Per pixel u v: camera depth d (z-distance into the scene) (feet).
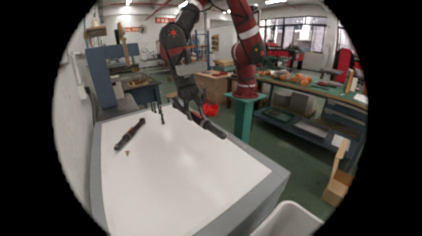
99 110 3.328
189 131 2.280
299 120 6.557
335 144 4.834
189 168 1.585
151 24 28.032
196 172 1.532
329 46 19.807
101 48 2.907
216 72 11.023
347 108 3.680
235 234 1.102
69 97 1.751
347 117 3.656
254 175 1.471
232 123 7.737
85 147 1.898
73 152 1.401
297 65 23.998
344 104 3.654
